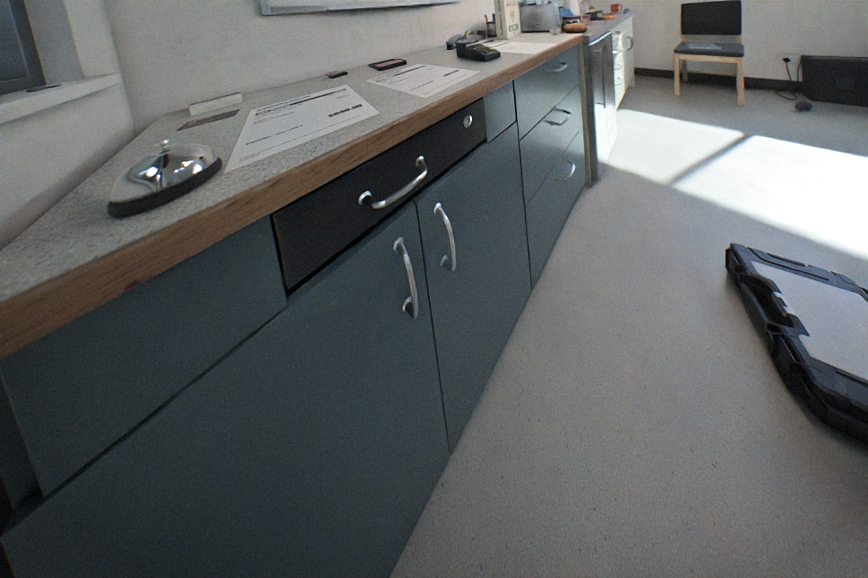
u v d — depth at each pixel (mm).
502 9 1171
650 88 2407
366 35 922
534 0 1922
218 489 239
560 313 748
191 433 227
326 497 311
